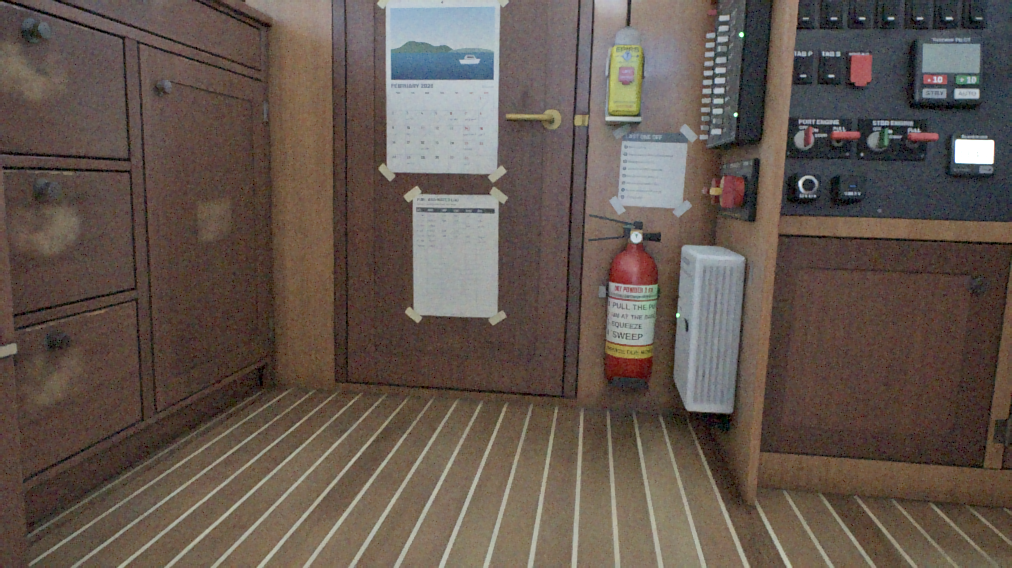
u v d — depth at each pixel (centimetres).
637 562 96.1
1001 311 111.8
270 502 110.7
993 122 110.8
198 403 143.3
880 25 113.2
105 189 109.1
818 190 109.8
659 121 151.3
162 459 126.1
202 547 96.7
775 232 107.2
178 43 127.6
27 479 96.9
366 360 167.7
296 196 164.7
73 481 109.0
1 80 89.2
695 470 128.2
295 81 160.8
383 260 163.8
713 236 153.2
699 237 153.6
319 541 99.2
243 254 153.5
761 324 109.6
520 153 156.0
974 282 110.4
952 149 110.4
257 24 154.7
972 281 111.8
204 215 137.3
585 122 153.0
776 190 106.3
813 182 109.9
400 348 166.4
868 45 113.7
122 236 113.6
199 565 92.2
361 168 161.1
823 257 114.3
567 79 152.2
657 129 151.6
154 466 123.0
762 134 113.8
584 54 151.0
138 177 116.7
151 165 119.8
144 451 126.3
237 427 143.2
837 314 115.5
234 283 150.1
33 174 95.0
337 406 158.2
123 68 111.9
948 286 112.6
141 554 94.5
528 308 160.8
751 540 103.1
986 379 113.6
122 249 113.7
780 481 120.7
